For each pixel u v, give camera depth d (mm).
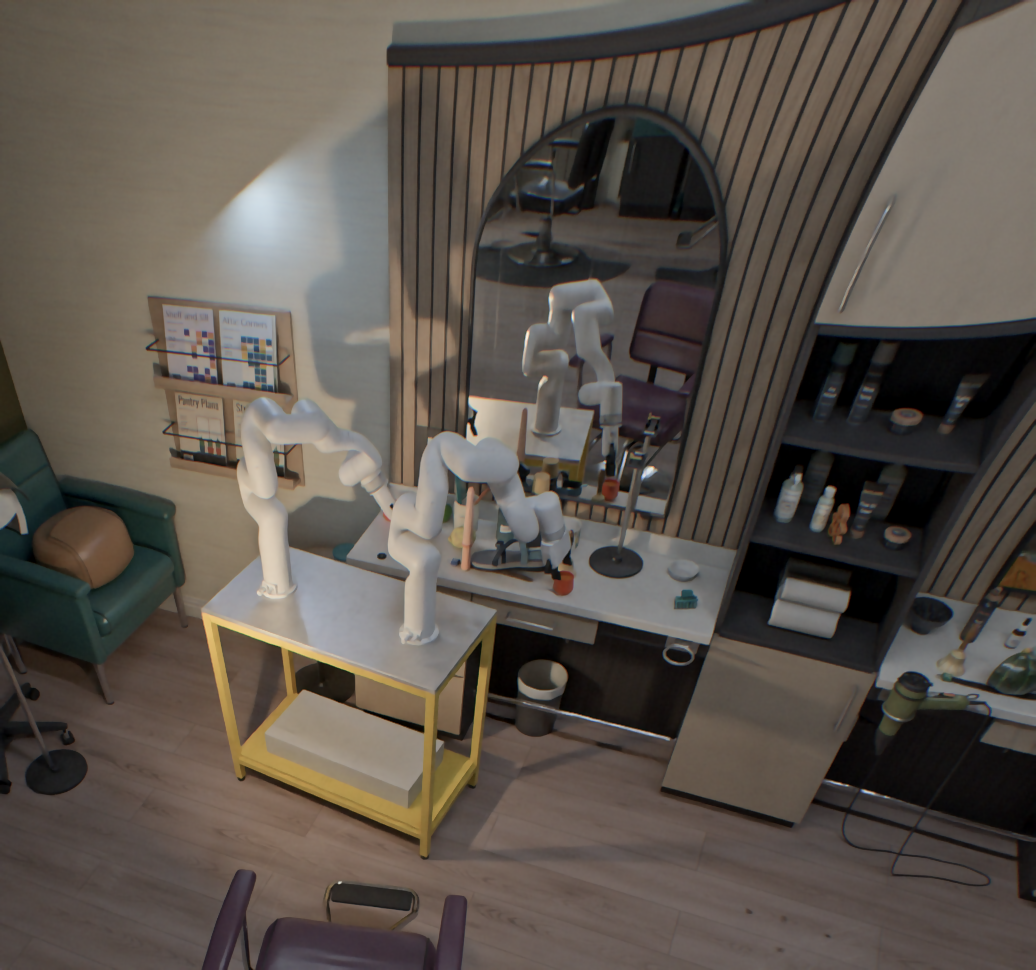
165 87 2581
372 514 3397
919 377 2301
